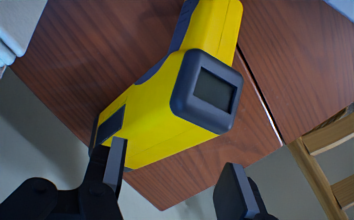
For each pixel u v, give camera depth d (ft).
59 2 0.727
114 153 0.434
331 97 1.098
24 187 0.313
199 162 1.136
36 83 0.836
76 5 0.743
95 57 0.835
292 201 3.413
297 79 1.016
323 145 1.913
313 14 0.888
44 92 0.858
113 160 0.419
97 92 0.896
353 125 1.937
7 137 1.053
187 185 1.193
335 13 0.899
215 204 0.509
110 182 0.376
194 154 1.108
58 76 0.841
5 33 0.299
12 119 1.136
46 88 0.852
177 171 1.139
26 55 0.783
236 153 1.150
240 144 1.128
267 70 0.972
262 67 0.962
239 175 0.474
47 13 0.735
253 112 1.056
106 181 0.376
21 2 0.365
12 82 1.256
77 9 0.749
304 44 0.944
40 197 0.309
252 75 0.991
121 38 0.821
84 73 0.854
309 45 0.949
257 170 3.926
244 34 0.886
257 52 0.928
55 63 0.817
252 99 1.024
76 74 0.850
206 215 3.009
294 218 3.264
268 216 0.386
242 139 1.116
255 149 1.160
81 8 0.750
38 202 0.302
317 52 0.971
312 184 1.809
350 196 1.656
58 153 1.333
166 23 0.823
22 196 0.300
